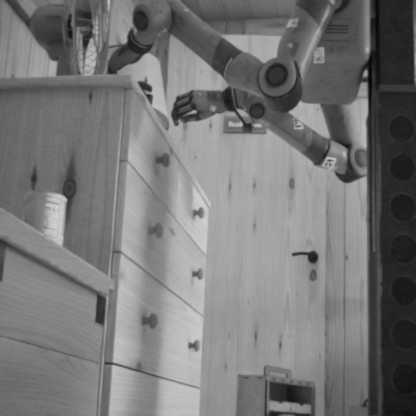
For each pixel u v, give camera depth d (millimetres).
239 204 3541
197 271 2190
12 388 1038
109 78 1587
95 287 1328
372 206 1767
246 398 2680
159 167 1817
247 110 1954
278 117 1950
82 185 1554
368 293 1798
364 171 2051
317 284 3436
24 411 1076
